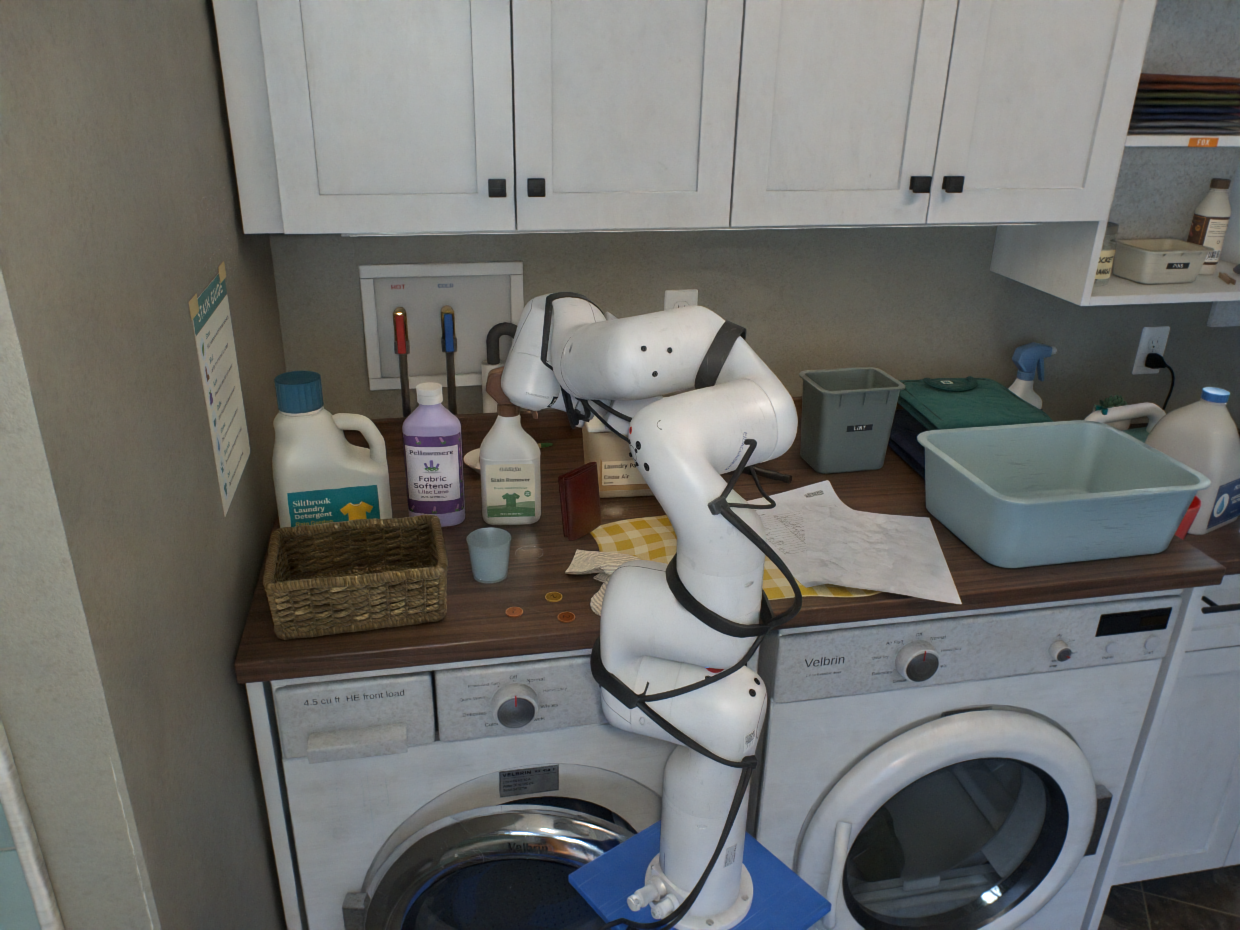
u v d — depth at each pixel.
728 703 0.944
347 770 1.327
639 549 1.490
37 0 0.709
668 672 0.971
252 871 1.258
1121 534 1.464
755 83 1.468
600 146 1.468
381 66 1.363
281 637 1.242
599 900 1.082
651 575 0.932
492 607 1.330
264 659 1.209
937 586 1.403
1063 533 1.436
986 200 1.622
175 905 0.911
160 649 0.915
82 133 0.789
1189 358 2.239
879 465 1.785
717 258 1.913
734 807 0.941
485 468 1.520
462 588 1.375
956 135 1.565
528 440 1.517
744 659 0.915
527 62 1.392
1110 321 2.155
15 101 0.659
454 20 1.358
